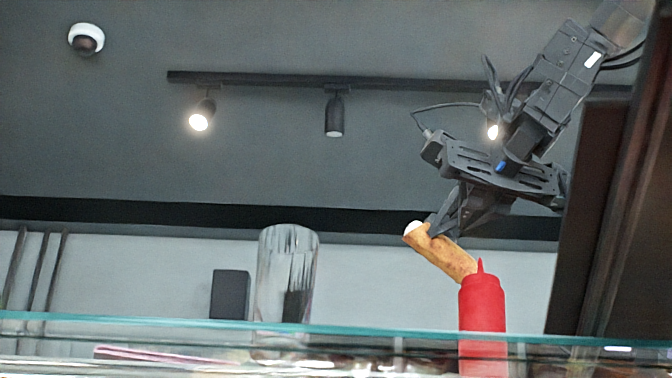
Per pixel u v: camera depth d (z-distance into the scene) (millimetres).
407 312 4408
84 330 4402
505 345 1185
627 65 1193
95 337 4383
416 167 4073
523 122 1212
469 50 3487
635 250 865
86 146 4097
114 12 3443
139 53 3608
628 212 784
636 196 764
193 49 3572
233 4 3375
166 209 4450
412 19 3380
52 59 3665
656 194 795
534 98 1169
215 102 3610
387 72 3608
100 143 4074
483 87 3591
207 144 4033
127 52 3608
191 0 3372
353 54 3541
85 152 4132
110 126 3976
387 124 3855
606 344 1014
